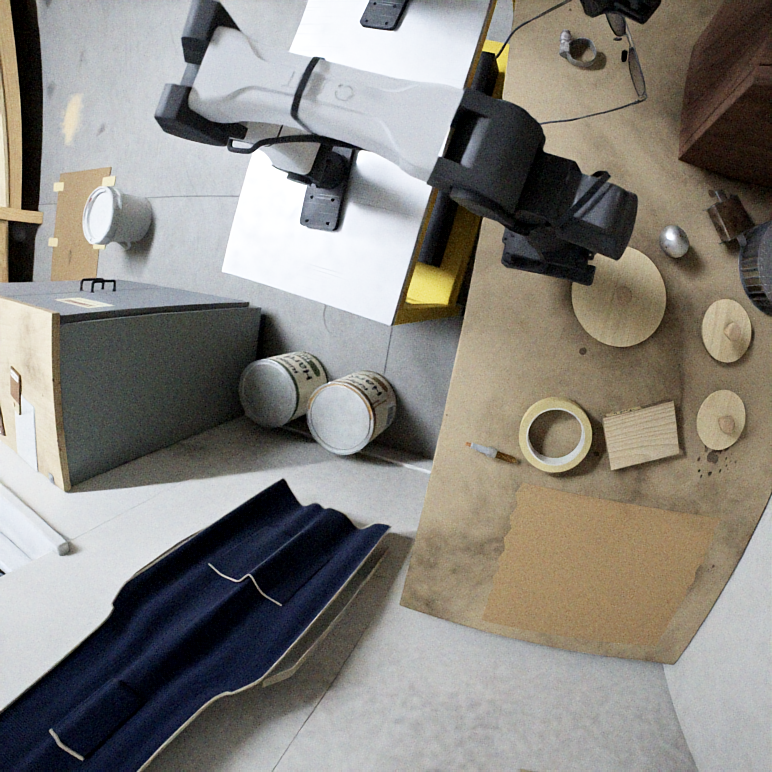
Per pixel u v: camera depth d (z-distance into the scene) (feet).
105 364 2.938
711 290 1.531
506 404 1.932
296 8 4.101
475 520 2.090
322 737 1.492
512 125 0.786
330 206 2.173
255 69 0.732
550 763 1.430
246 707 1.558
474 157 0.814
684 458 1.711
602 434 1.820
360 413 4.102
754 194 1.358
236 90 0.748
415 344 4.588
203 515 2.997
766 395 1.514
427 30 1.820
